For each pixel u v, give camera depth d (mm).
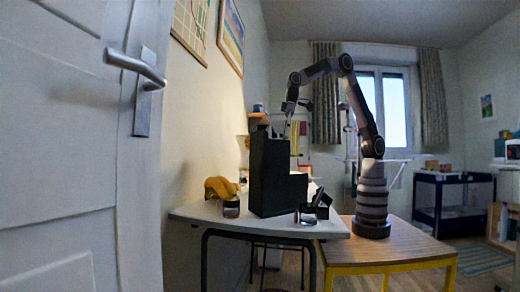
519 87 1326
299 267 1816
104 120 234
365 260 585
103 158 233
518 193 1340
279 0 2200
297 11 2374
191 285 739
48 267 143
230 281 1246
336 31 2700
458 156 2374
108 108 240
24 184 125
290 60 3059
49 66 150
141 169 310
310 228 512
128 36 268
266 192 604
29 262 124
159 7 335
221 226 551
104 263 226
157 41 339
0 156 102
